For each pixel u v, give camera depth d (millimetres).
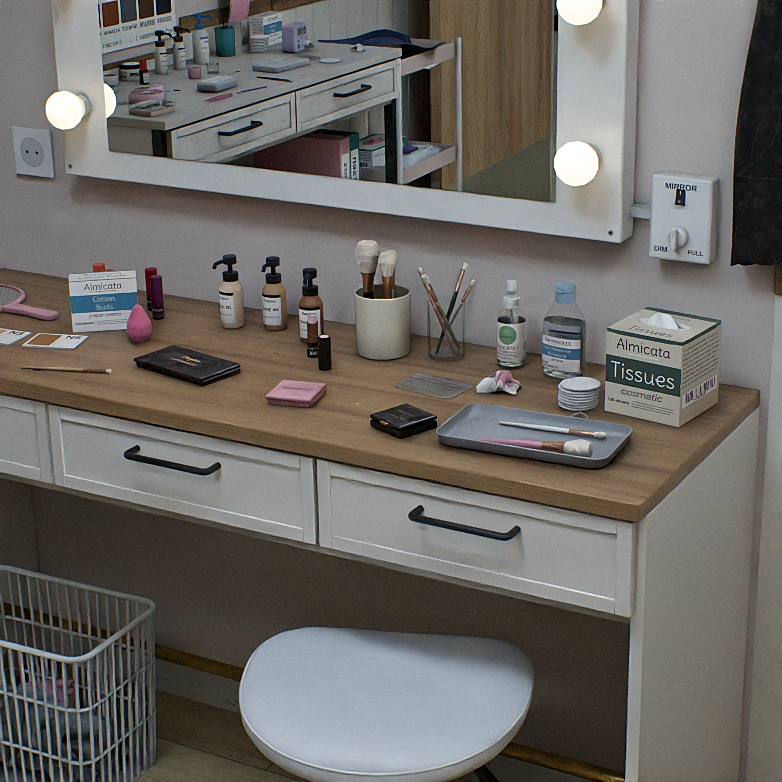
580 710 2831
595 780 2695
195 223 2910
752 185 2364
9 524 3250
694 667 2428
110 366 2638
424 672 2425
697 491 2317
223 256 2772
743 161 2360
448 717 2315
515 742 2916
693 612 2384
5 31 2983
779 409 2493
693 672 2427
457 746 2261
